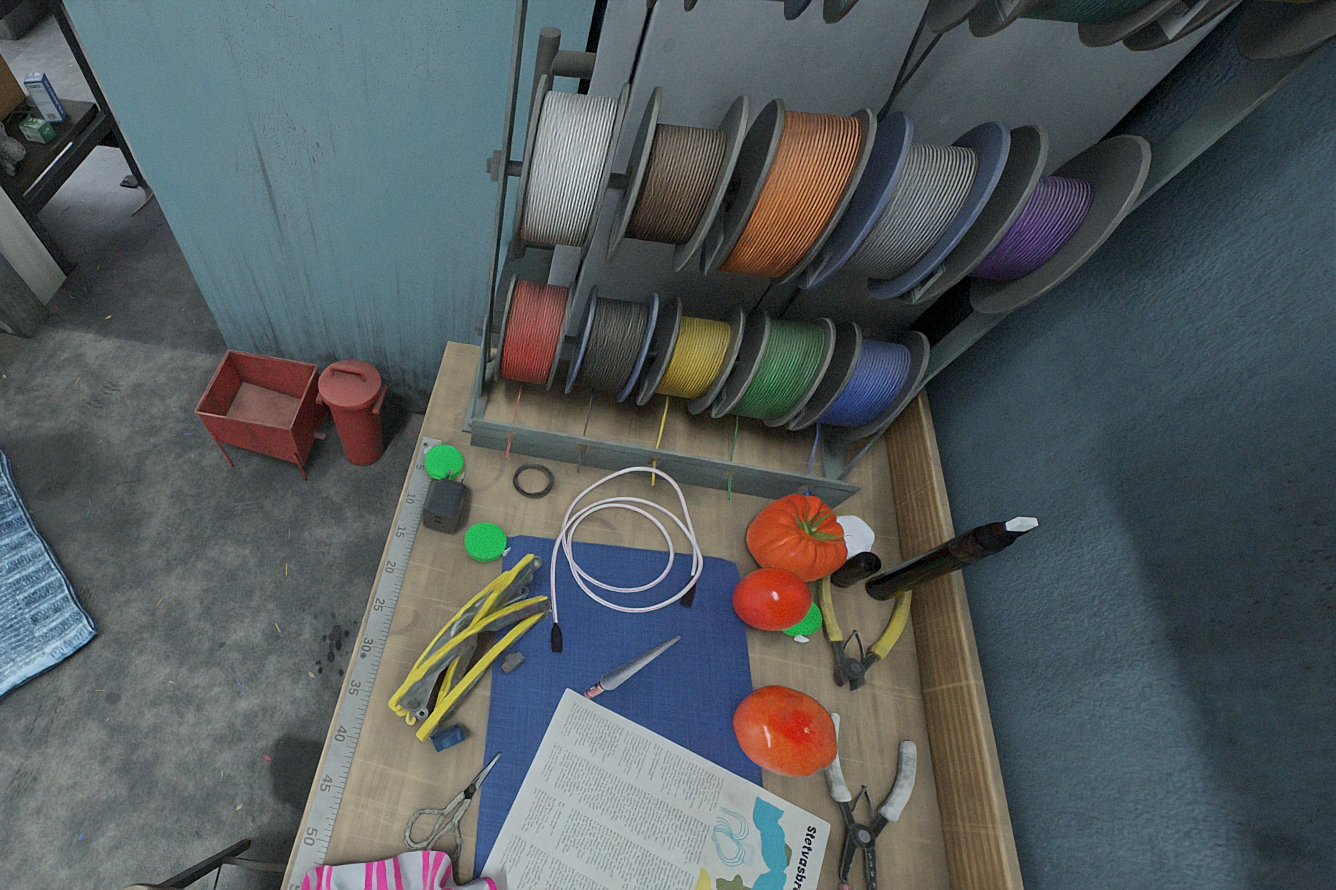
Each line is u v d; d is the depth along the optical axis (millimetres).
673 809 442
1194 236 366
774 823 437
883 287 405
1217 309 345
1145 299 388
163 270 1975
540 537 551
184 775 1239
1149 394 373
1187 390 352
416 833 438
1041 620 412
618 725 470
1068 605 395
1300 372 302
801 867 425
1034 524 389
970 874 404
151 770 1245
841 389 471
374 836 438
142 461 1614
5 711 1305
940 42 382
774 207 354
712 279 575
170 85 969
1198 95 382
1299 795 271
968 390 525
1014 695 420
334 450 1624
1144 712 339
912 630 506
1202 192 367
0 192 1668
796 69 411
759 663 495
